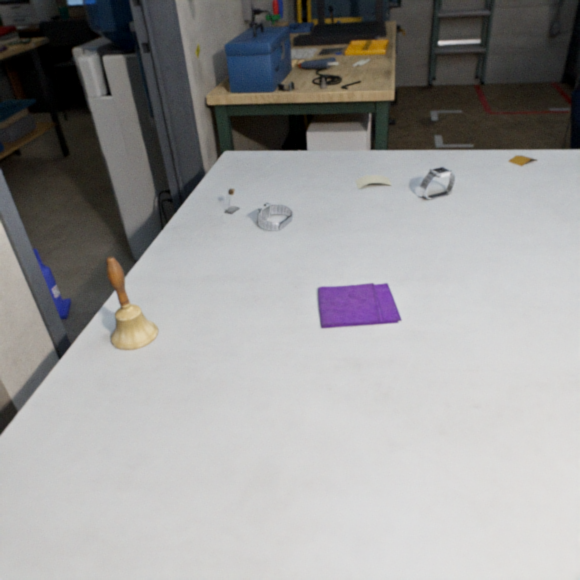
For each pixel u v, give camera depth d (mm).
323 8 3017
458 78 4902
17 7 4624
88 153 4020
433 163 1497
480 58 4730
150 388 825
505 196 1295
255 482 672
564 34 4569
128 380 844
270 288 1032
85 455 726
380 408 760
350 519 622
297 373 831
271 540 607
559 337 859
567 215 1195
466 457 682
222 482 675
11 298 1032
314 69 2251
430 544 591
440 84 4958
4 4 4654
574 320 892
